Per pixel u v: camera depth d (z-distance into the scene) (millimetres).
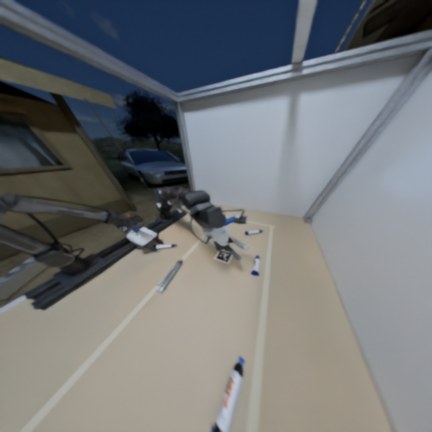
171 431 218
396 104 432
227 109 651
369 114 485
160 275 497
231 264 540
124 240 652
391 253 310
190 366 284
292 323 352
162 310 386
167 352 304
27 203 313
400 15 621
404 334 242
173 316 371
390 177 381
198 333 335
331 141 577
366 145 519
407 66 395
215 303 401
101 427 222
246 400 244
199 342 319
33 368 285
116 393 253
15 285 1005
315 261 547
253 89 565
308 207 833
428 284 234
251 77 519
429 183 283
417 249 265
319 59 429
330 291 429
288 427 219
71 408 239
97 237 1664
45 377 273
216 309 386
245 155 770
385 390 242
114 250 612
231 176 906
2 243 306
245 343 316
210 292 433
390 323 268
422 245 260
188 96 652
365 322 315
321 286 446
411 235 283
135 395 251
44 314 381
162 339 326
